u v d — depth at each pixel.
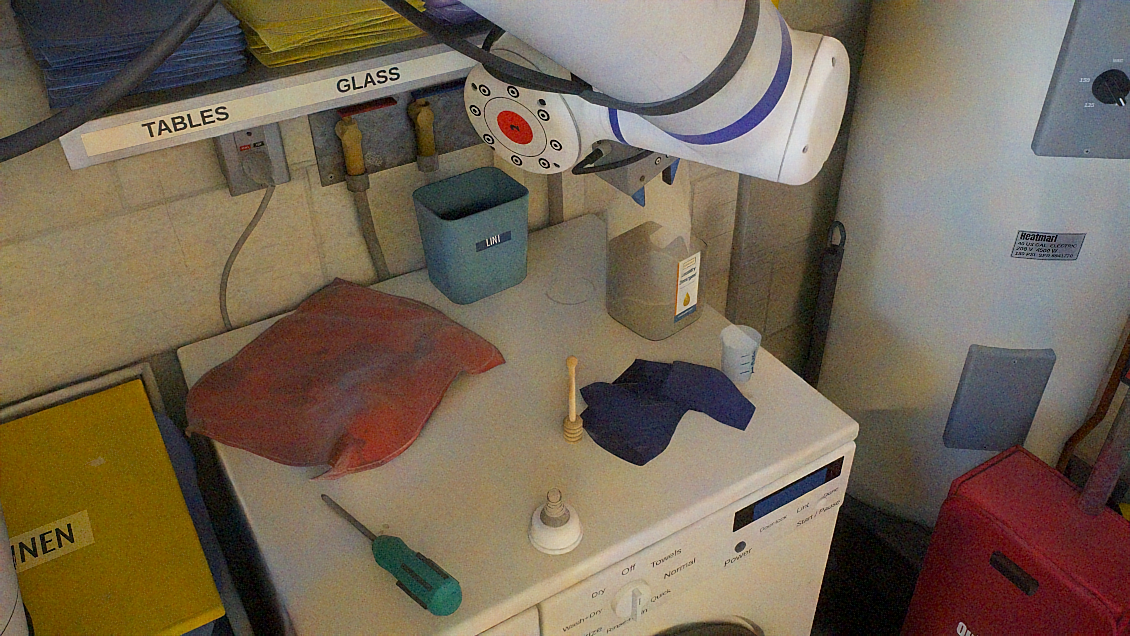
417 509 0.897
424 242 1.161
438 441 0.972
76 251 1.036
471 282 1.147
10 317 1.035
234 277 1.155
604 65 0.414
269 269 1.175
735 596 1.040
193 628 0.830
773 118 0.560
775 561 1.048
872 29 1.356
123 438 1.013
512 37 0.650
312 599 0.815
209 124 0.738
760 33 0.483
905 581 1.842
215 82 0.745
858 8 1.498
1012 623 1.142
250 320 1.197
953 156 1.261
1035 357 1.369
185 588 0.852
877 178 1.386
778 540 1.026
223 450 0.968
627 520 0.882
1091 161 1.196
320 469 0.942
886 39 1.303
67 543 0.896
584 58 0.404
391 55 0.790
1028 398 1.414
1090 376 1.462
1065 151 1.176
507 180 1.173
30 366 1.075
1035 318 1.346
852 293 1.516
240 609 0.948
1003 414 1.438
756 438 0.968
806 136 0.587
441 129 1.199
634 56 0.409
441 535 0.871
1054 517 1.120
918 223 1.345
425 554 0.853
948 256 1.336
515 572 0.835
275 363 1.071
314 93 0.771
